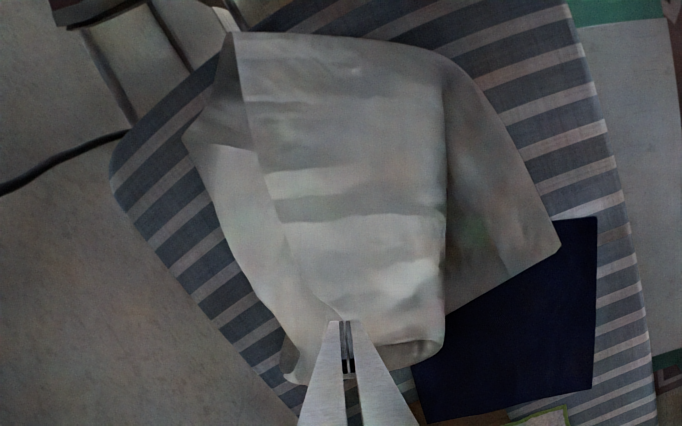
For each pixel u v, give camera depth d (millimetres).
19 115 145
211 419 312
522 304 335
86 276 211
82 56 200
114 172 198
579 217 289
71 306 195
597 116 235
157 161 204
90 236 218
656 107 680
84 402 193
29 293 162
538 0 176
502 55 201
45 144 172
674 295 1025
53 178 182
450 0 173
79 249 206
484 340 355
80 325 201
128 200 215
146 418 243
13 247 151
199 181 223
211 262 266
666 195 826
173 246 249
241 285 284
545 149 250
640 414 452
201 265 265
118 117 254
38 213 170
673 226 884
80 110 206
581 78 215
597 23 614
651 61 608
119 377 227
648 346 387
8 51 121
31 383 157
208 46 458
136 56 280
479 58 202
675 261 953
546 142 246
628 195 823
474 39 192
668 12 672
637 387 422
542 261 310
